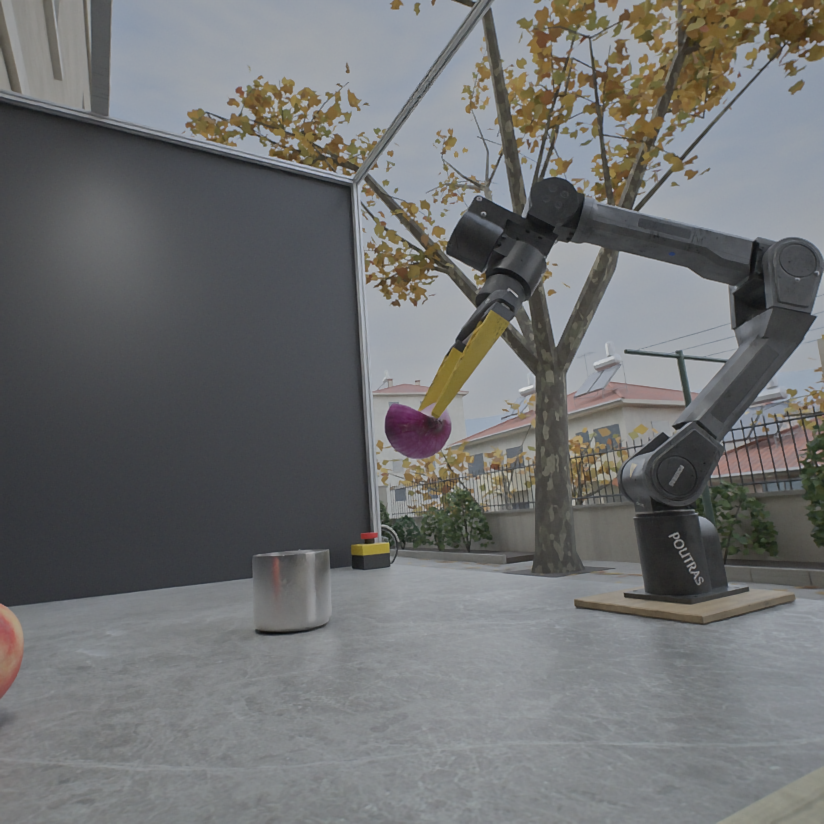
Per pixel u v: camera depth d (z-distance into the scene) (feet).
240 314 4.434
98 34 3.532
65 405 3.705
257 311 4.510
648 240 2.102
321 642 1.697
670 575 1.814
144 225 4.225
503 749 0.847
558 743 0.854
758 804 0.643
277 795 0.755
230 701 1.183
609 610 1.833
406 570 3.744
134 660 1.642
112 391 3.861
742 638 1.382
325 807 0.714
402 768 0.808
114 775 0.858
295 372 4.550
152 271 4.177
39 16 9.650
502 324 1.794
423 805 0.701
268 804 0.733
